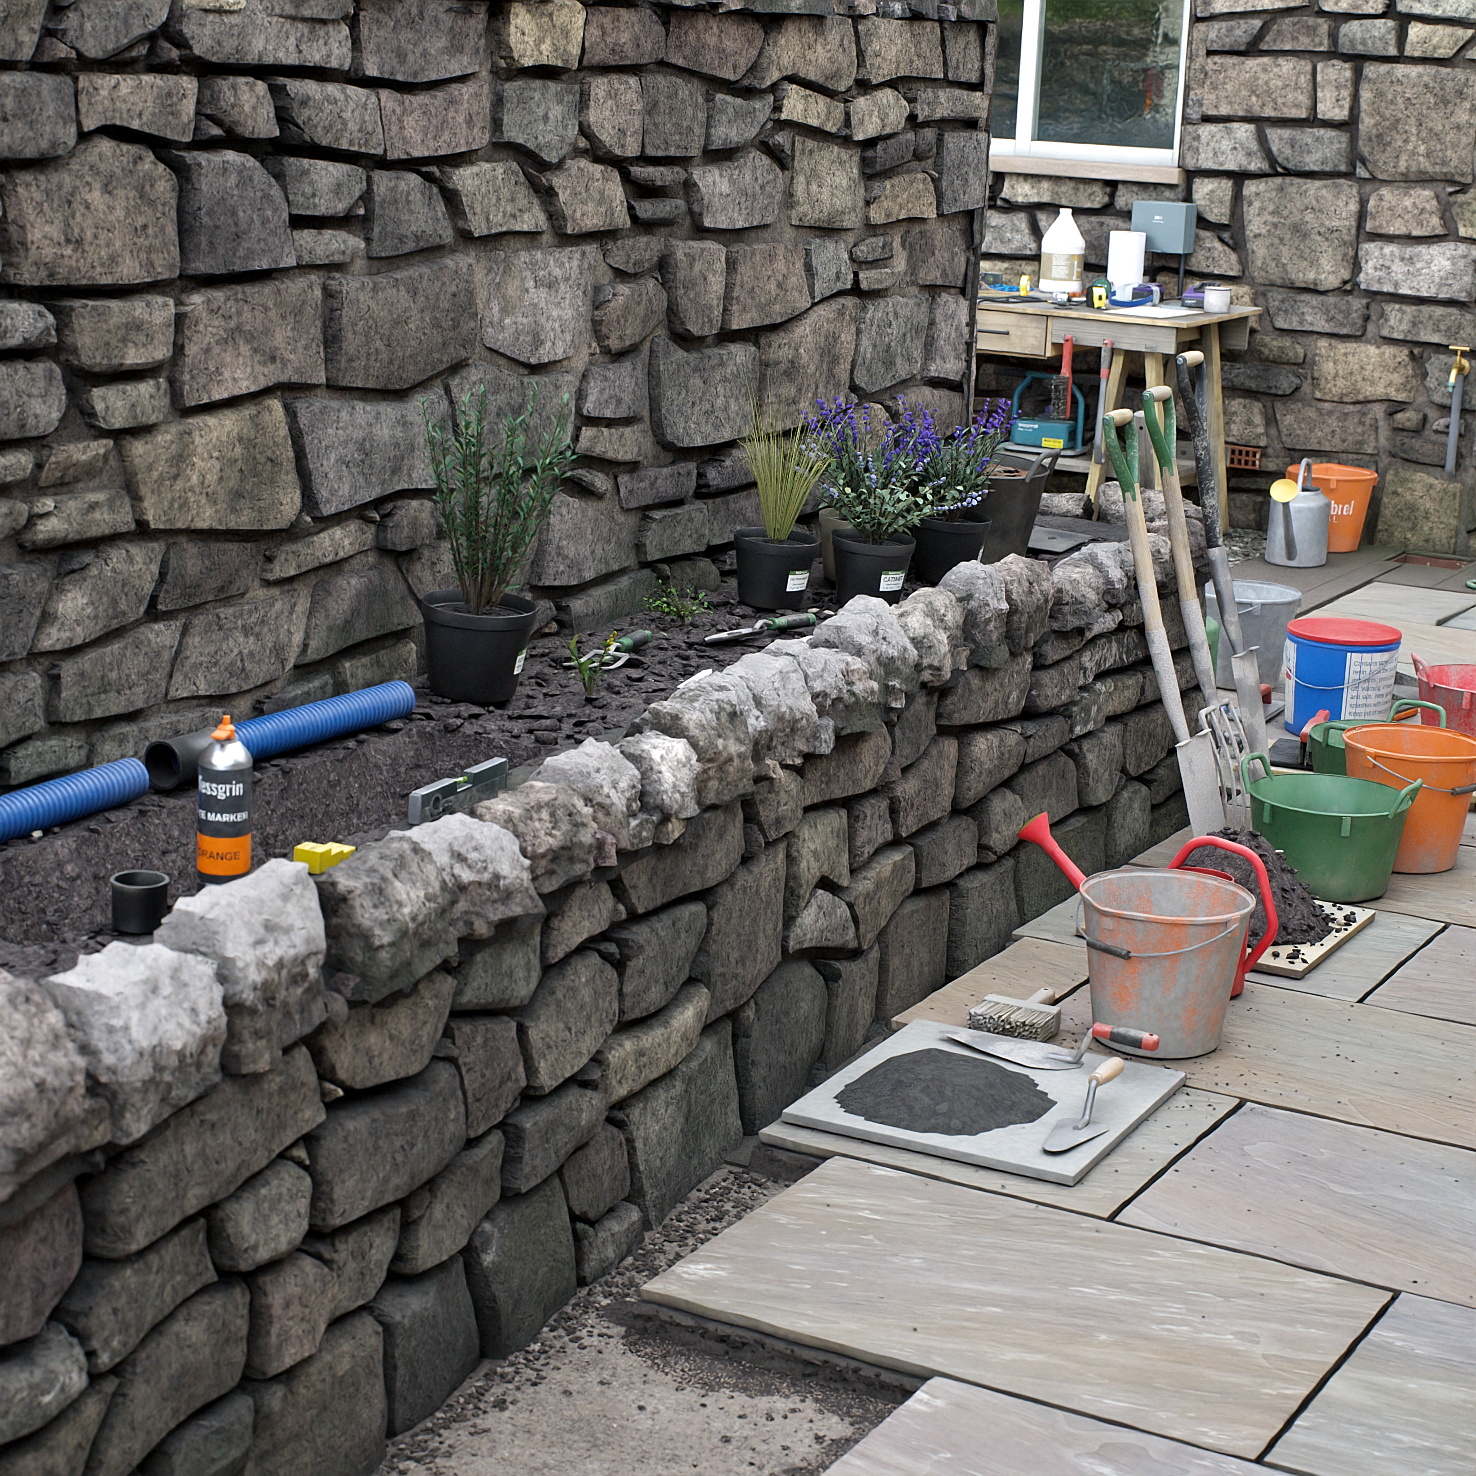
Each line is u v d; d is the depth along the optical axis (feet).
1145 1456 12.157
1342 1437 12.386
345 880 11.676
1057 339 32.711
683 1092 14.898
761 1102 15.929
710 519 19.008
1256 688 21.744
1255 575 31.937
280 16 14.378
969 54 21.282
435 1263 12.554
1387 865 20.054
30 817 12.864
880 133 20.166
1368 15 33.232
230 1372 11.176
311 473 15.144
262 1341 11.371
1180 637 21.768
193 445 14.234
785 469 19.809
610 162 17.420
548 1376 13.065
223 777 12.035
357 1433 12.009
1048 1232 14.354
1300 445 34.411
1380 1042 17.285
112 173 13.523
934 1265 13.915
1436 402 33.549
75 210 13.326
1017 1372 12.868
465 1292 12.934
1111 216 35.123
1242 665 21.594
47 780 13.817
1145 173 34.563
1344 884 19.919
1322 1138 15.749
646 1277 14.164
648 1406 12.866
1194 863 19.065
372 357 15.463
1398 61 33.171
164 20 13.644
